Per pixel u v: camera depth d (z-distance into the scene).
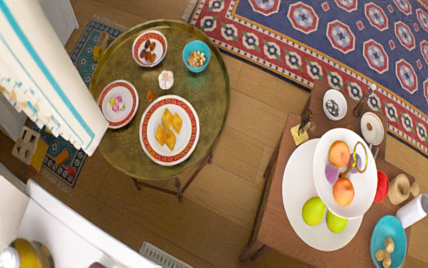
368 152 0.776
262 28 1.849
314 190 0.931
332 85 1.710
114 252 0.582
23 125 1.488
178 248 1.408
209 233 1.433
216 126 1.111
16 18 0.343
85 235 0.592
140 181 1.428
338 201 0.727
